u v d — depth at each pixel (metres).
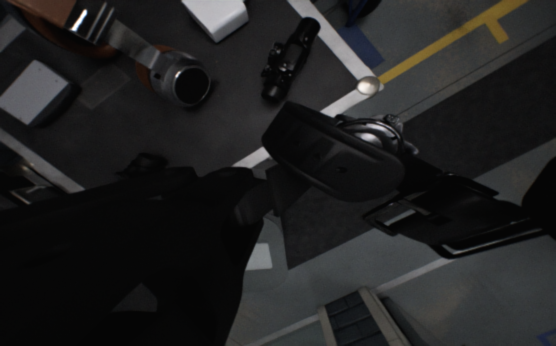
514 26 0.707
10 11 0.169
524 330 1.081
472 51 0.730
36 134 0.282
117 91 0.265
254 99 0.265
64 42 0.196
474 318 1.065
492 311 1.050
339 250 0.965
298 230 0.933
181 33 0.246
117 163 0.292
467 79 0.755
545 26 0.706
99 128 0.279
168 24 0.244
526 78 0.746
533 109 0.775
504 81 0.750
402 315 0.912
